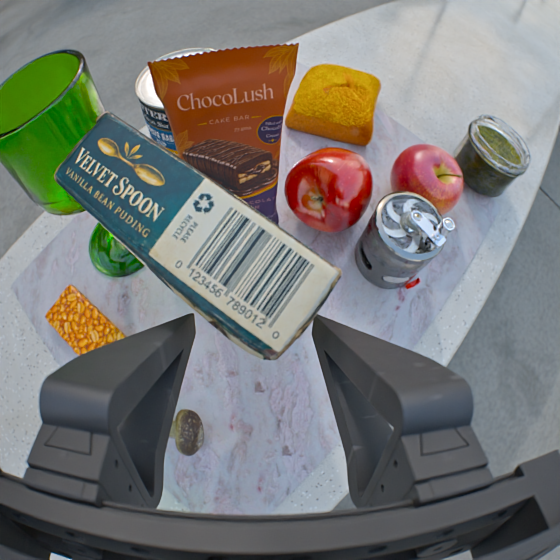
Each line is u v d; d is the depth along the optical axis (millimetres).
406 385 77
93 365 79
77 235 320
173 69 152
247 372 291
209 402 280
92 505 52
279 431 276
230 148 207
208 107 172
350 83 356
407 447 68
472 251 347
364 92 354
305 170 289
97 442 63
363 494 90
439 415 71
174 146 286
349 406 112
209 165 218
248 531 52
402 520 54
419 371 84
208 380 286
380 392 82
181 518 55
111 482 61
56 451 58
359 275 327
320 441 275
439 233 245
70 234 320
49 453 57
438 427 72
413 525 53
